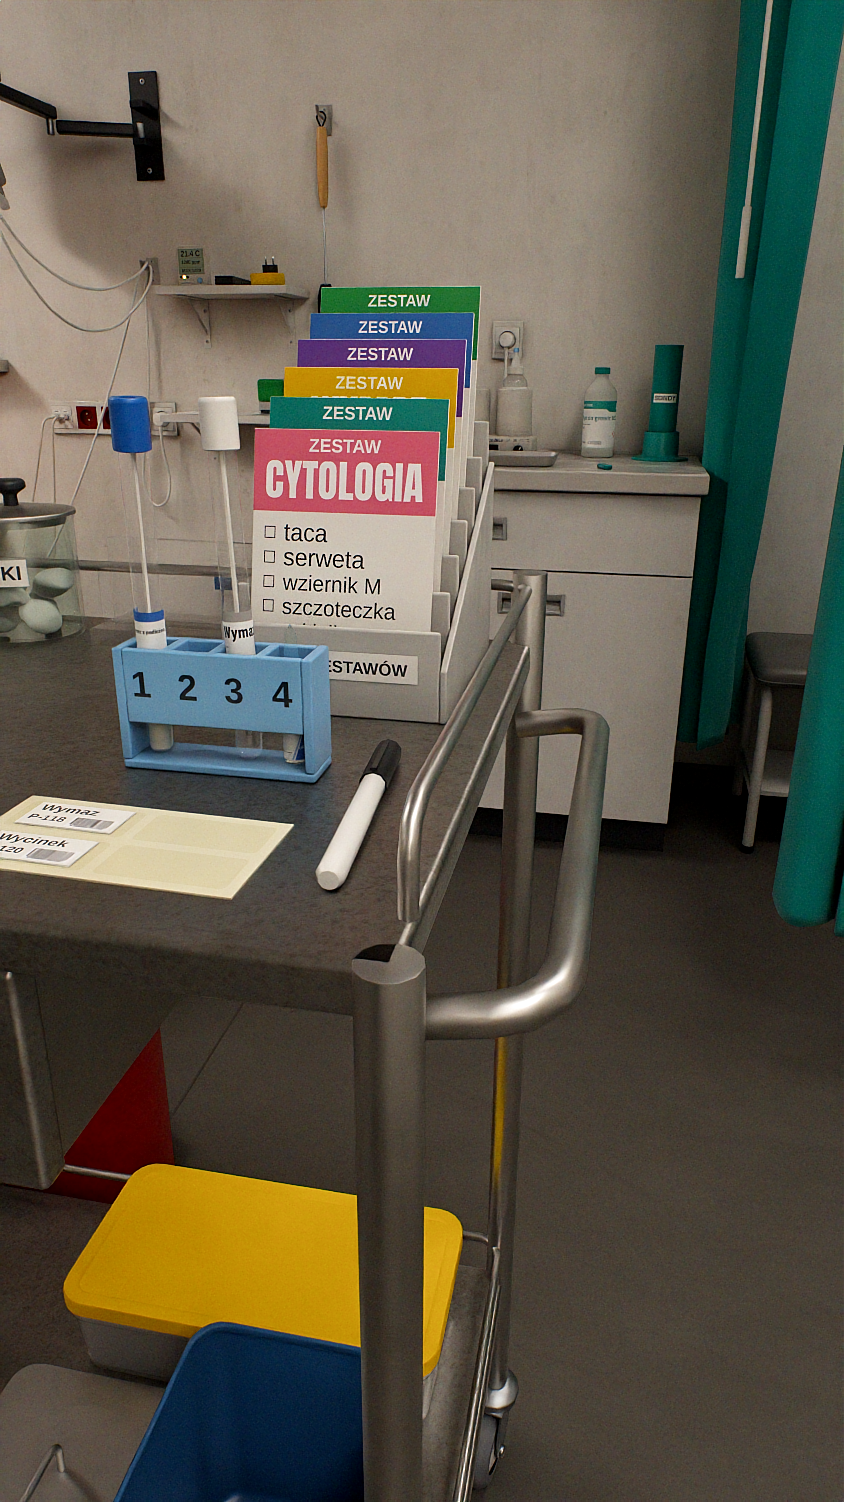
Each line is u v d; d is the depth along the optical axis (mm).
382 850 401
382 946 334
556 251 2256
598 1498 974
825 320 2199
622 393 2334
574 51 2116
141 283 2463
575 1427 1039
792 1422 1046
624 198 2193
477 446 645
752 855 2273
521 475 1968
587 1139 1428
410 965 323
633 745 2139
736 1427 1040
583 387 2346
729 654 2144
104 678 621
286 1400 705
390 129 2236
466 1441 743
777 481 2334
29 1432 759
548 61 2132
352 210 2310
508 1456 1011
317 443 546
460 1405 813
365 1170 344
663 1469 1000
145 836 409
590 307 2283
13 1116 388
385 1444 390
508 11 2114
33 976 376
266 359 2468
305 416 568
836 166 2096
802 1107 1494
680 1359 1111
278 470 552
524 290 2298
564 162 2192
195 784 463
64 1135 418
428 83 2190
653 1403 1064
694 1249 1250
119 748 506
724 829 2401
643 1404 1062
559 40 2114
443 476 558
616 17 2081
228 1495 741
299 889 370
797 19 1731
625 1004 1733
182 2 2229
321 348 606
